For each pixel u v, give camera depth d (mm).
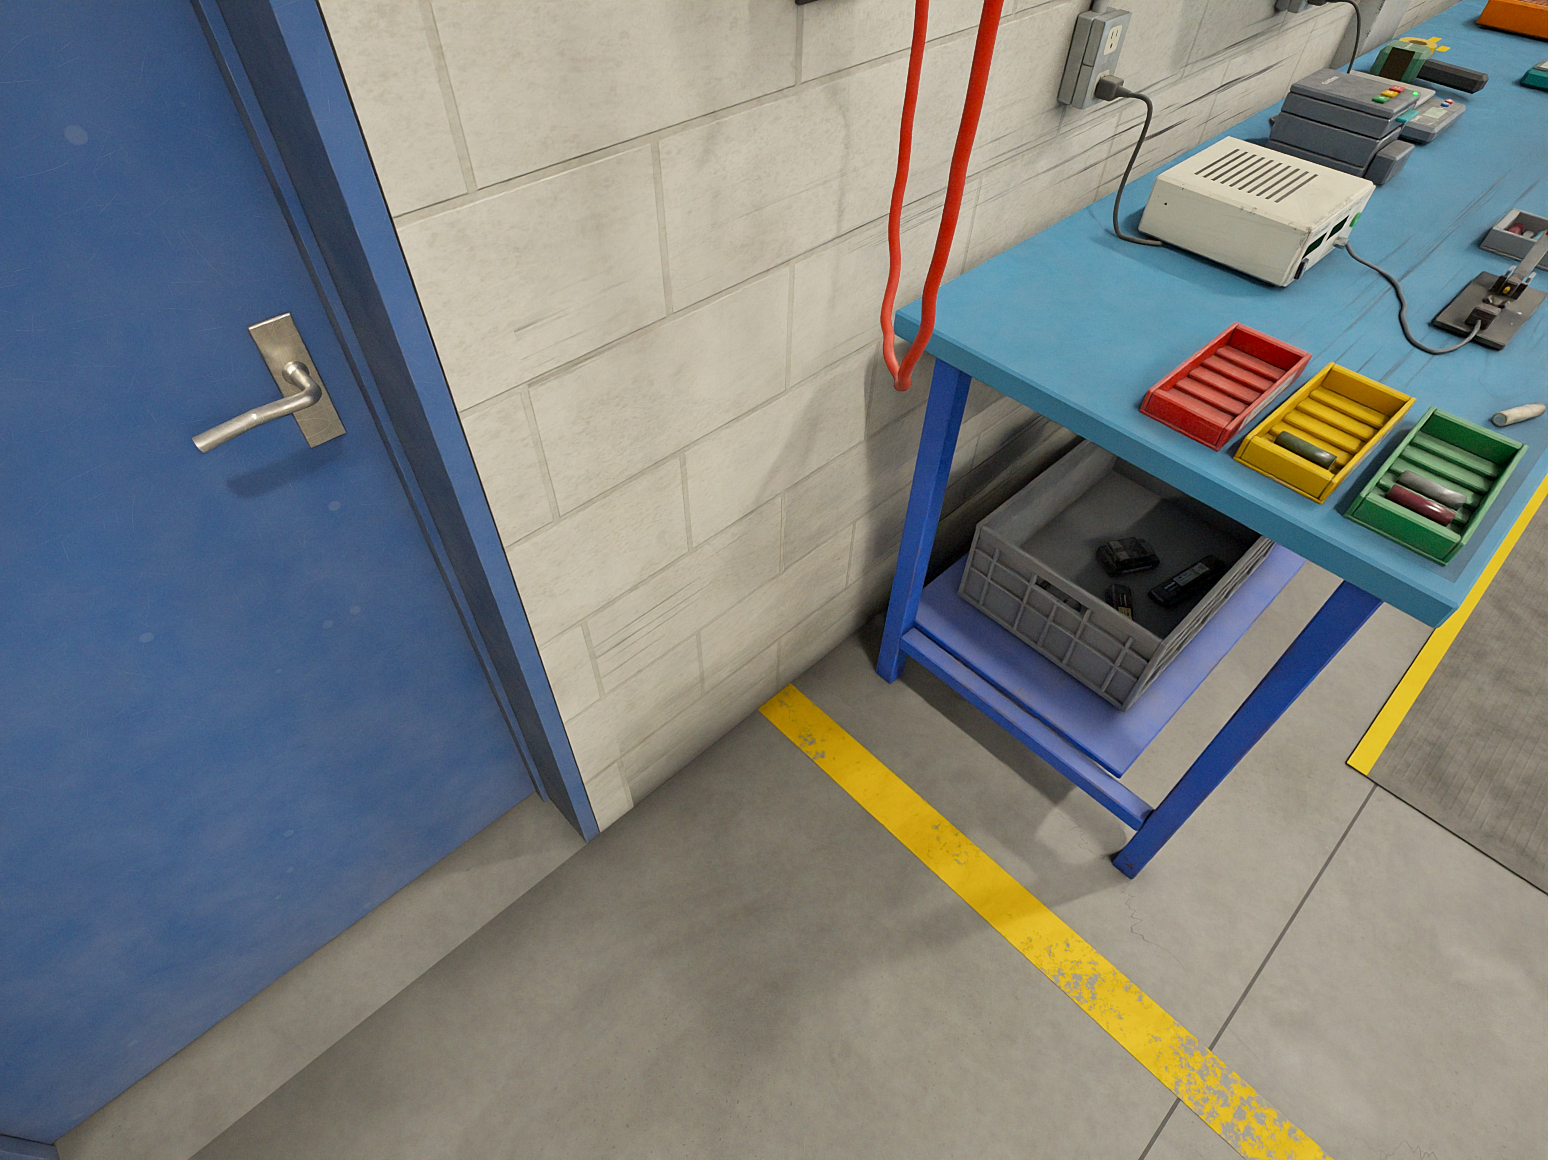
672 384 1030
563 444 960
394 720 1252
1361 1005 1413
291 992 1404
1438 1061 1359
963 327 1144
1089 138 1401
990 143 1211
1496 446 950
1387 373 1085
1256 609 1730
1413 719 1786
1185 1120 1300
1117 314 1172
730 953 1456
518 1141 1270
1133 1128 1292
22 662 831
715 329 1028
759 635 1593
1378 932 1494
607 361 935
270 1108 1293
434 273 737
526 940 1465
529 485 959
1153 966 1451
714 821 1617
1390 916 1513
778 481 1329
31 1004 1078
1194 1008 1407
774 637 1644
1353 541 881
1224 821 1631
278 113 661
